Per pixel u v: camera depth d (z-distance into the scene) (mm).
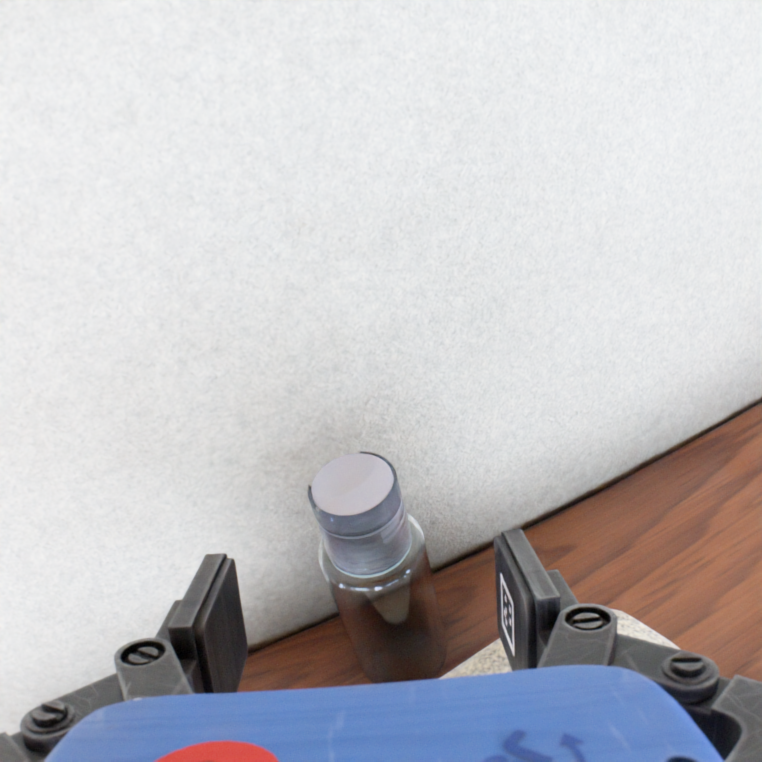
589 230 229
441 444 247
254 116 168
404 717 90
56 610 213
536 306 235
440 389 235
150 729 89
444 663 239
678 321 271
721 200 250
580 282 238
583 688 94
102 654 230
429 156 192
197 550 225
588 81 202
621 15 195
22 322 166
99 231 165
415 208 198
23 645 214
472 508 272
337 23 165
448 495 262
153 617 231
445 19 175
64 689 231
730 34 215
